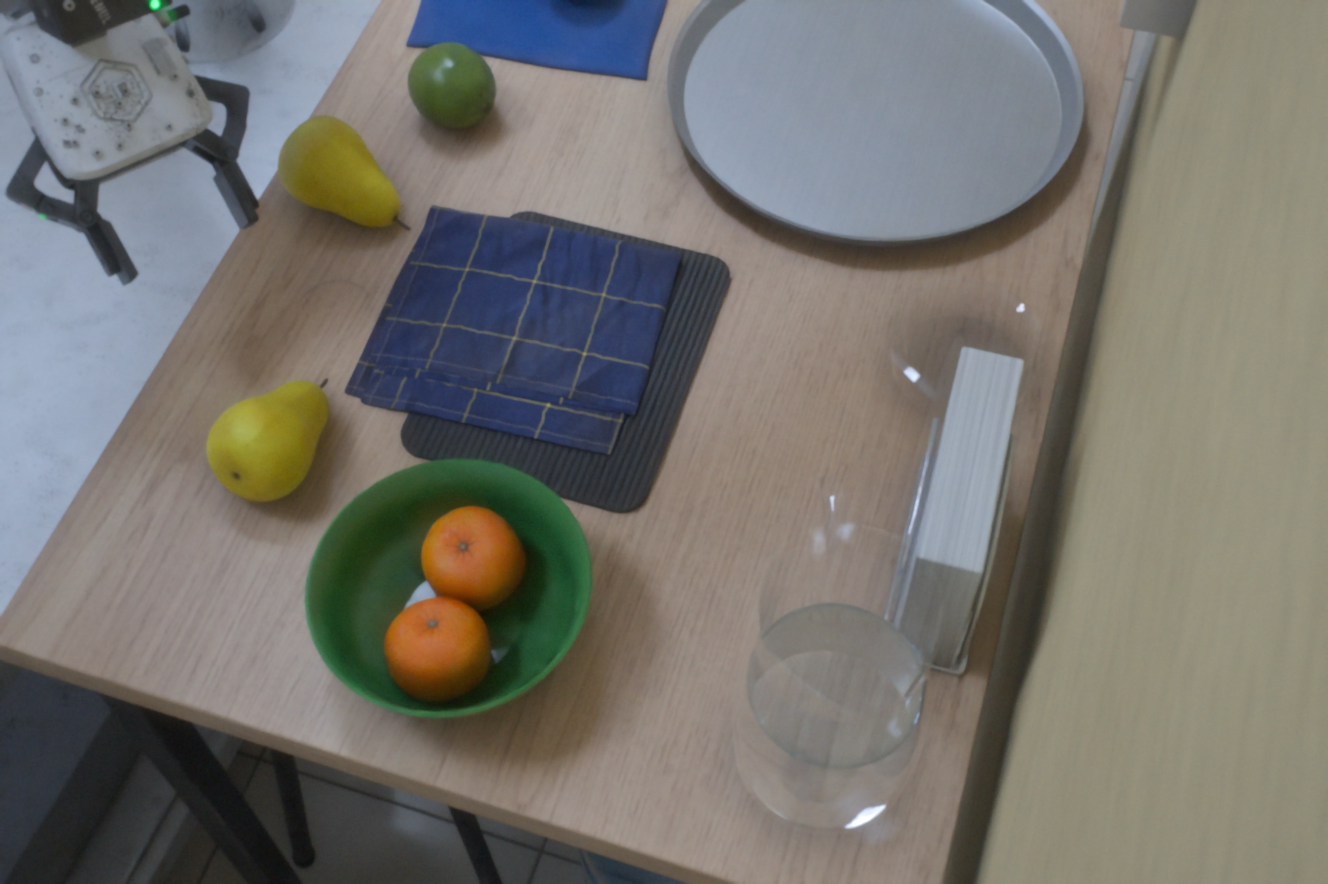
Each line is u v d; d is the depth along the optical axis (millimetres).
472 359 1062
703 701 929
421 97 1157
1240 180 567
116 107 952
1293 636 316
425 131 1193
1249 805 316
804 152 1171
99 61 949
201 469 1027
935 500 856
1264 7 628
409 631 896
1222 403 478
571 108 1204
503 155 1178
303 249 1130
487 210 1147
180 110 969
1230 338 496
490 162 1174
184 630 962
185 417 1050
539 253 1112
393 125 1197
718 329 1083
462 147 1183
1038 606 970
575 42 1240
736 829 886
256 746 1711
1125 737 496
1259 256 481
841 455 1024
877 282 1104
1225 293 531
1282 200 466
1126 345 841
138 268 1326
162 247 1338
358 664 919
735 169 1163
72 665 950
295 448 975
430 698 898
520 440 1030
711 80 1215
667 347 1070
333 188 1107
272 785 1686
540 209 1147
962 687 931
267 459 964
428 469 955
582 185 1159
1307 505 334
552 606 946
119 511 1010
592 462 1019
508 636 948
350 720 927
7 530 1185
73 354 1276
